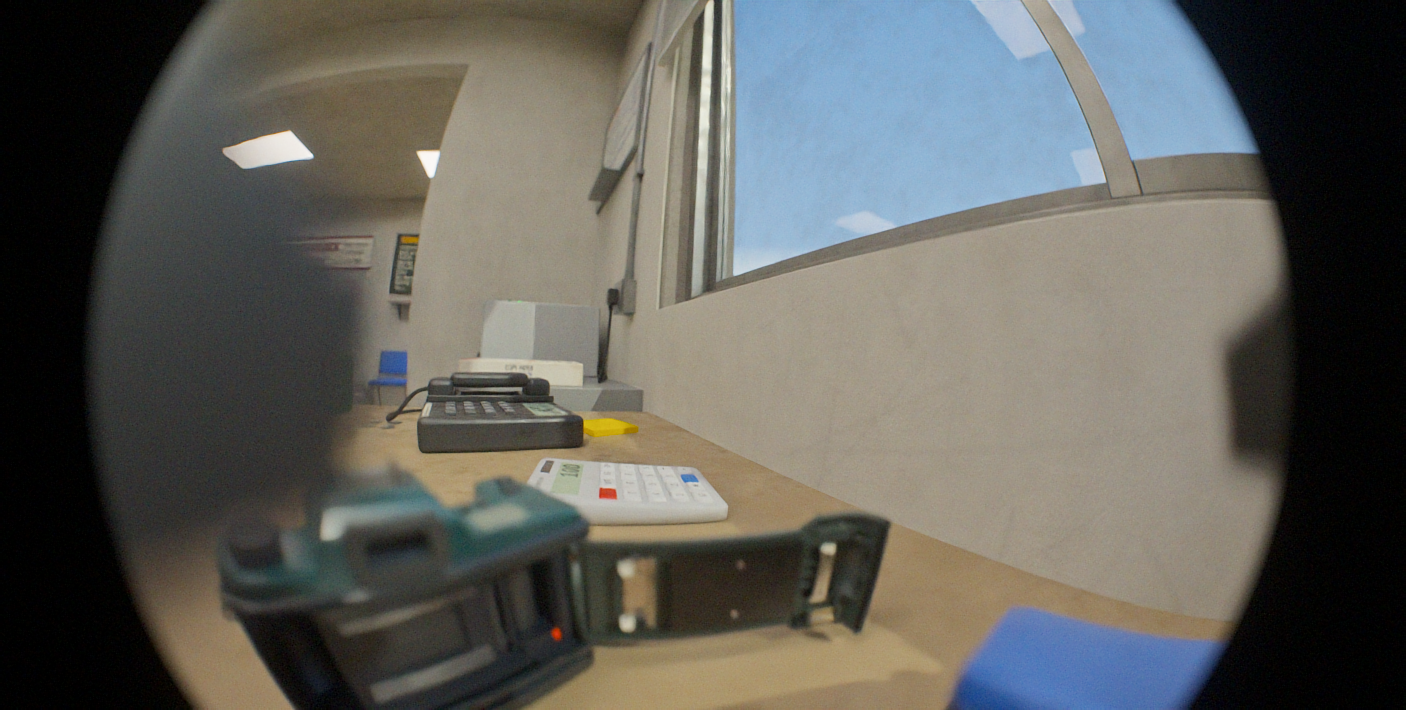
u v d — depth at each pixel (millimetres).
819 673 103
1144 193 95
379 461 279
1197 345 55
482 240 1378
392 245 3500
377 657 52
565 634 102
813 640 123
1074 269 128
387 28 969
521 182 1426
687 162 781
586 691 92
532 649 91
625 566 103
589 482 270
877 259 271
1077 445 126
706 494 267
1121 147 101
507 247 1425
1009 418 170
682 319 635
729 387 484
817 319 338
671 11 700
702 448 475
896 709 76
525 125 1404
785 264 540
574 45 1446
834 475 307
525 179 1432
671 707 89
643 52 1029
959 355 206
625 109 1200
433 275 1299
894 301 257
